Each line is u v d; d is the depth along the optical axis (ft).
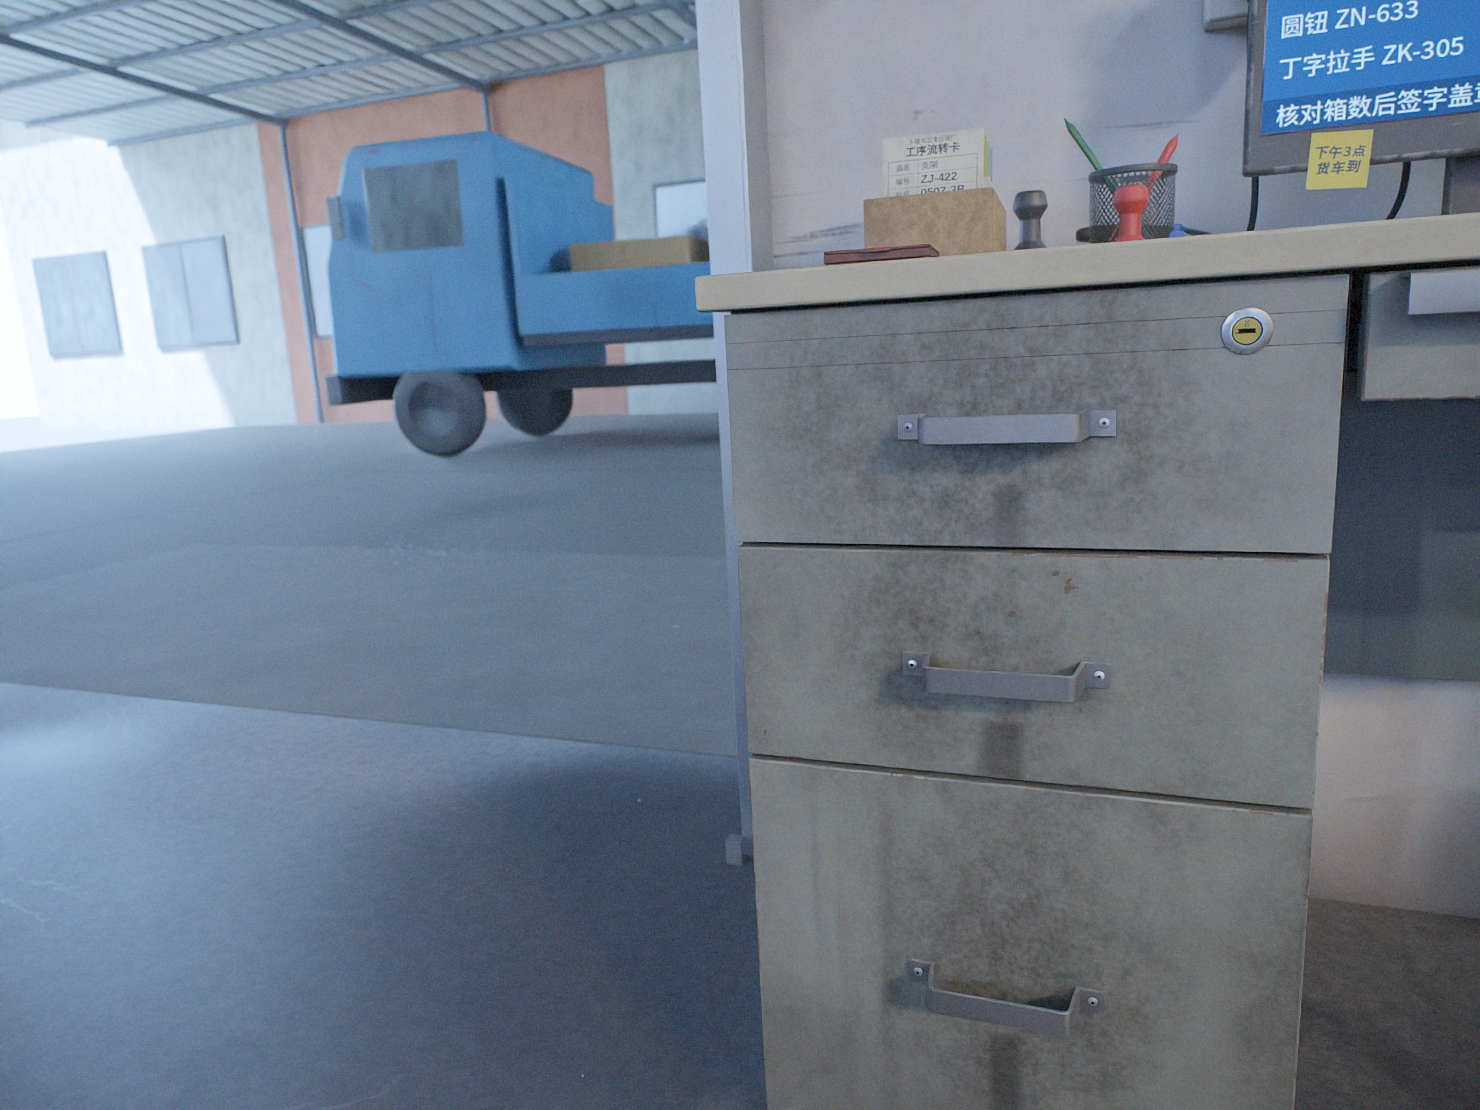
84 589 11.516
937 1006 2.473
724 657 7.710
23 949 4.232
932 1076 2.653
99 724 6.957
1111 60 3.754
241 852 4.986
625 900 4.361
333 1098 3.271
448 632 8.847
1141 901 2.360
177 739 6.589
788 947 2.729
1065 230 3.927
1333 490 2.047
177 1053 3.529
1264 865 2.245
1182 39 3.661
